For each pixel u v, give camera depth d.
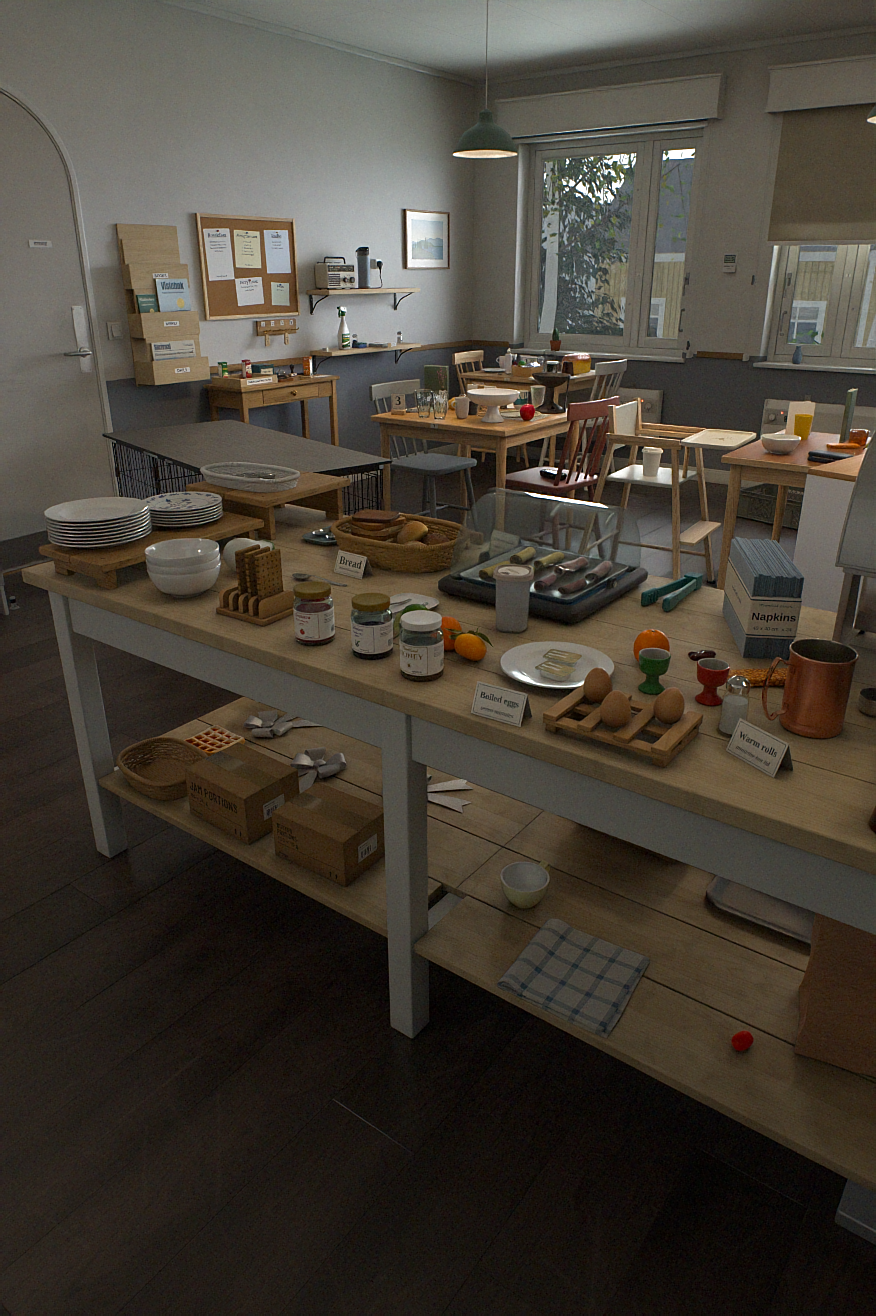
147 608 1.777
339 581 1.929
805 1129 1.298
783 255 5.791
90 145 4.330
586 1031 1.470
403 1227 1.409
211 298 5.094
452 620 1.554
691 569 4.534
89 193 4.384
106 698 3.174
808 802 1.122
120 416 4.817
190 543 1.895
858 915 1.114
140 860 2.297
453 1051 1.731
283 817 1.859
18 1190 1.465
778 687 1.433
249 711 2.548
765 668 1.467
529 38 5.292
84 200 4.372
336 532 2.050
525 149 6.528
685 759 1.222
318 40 5.237
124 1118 1.592
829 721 1.262
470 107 6.527
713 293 5.985
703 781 1.169
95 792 2.229
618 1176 1.488
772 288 5.827
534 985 1.555
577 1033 1.479
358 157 5.759
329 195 5.638
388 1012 1.823
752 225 5.706
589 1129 1.571
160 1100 1.628
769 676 1.263
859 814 1.096
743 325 5.937
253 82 4.988
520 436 4.193
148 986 1.890
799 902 1.158
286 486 2.255
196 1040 1.756
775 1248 1.375
